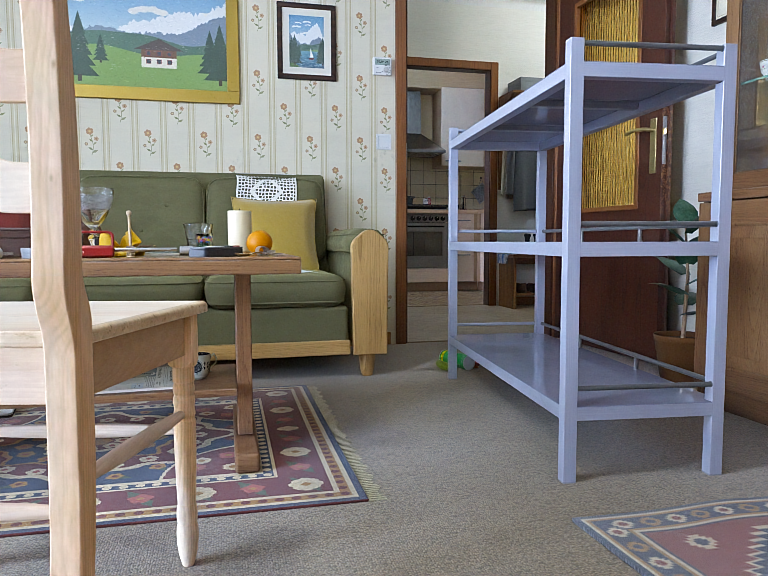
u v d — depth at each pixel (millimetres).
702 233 2184
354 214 3501
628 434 1914
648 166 2950
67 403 759
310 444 1805
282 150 3387
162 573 1119
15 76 723
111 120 3183
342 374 2786
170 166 3263
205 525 1308
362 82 3459
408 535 1261
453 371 2680
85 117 3154
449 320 2664
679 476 1573
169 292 2482
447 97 7424
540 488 1499
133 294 2453
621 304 3165
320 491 1466
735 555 1165
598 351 3348
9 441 1839
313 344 2648
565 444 1520
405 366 2960
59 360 755
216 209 3112
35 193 722
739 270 2031
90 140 3167
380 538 1249
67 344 752
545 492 1475
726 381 2092
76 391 758
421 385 2570
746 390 2012
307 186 3234
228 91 3287
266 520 1331
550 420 2065
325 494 1449
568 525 1304
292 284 2595
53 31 705
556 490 1487
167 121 3244
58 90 714
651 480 1547
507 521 1323
